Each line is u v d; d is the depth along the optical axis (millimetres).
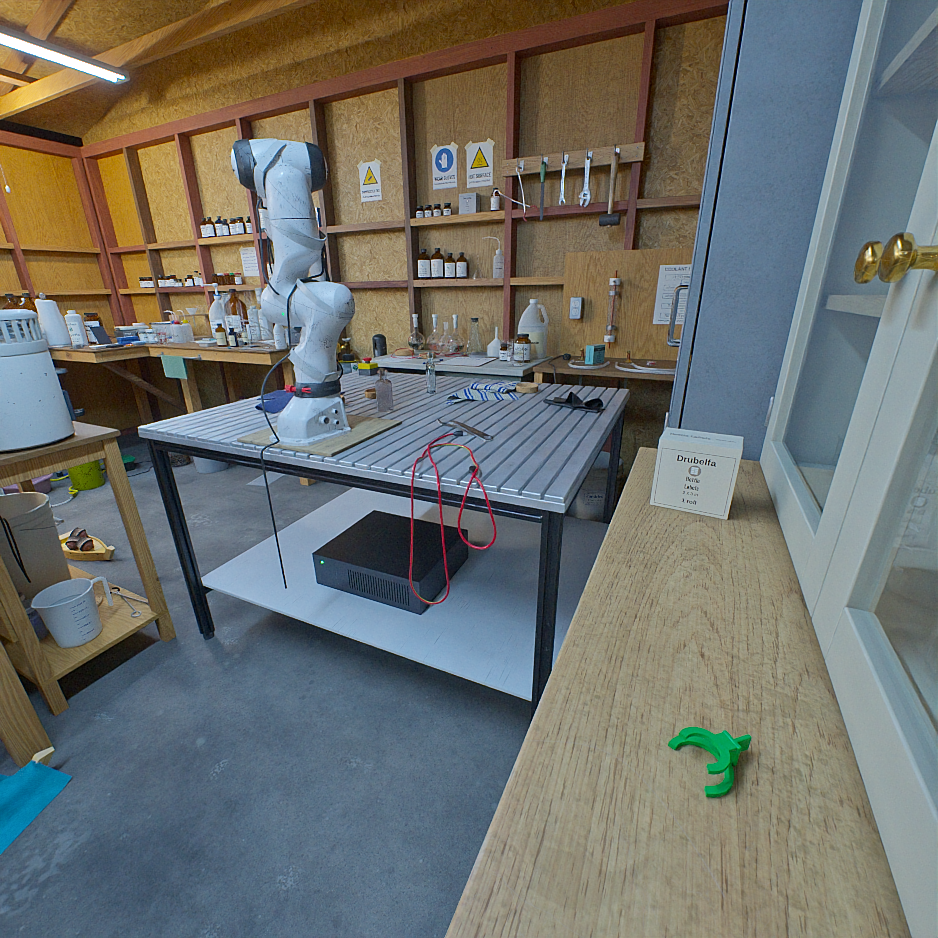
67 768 1219
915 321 306
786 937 212
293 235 1060
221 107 2965
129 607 1655
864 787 277
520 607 1481
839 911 221
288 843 1051
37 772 1150
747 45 655
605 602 448
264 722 1354
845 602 347
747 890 230
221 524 2527
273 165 1055
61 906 936
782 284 732
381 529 1720
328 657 1596
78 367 3837
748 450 834
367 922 915
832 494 412
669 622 420
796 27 627
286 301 1133
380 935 895
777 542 549
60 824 1087
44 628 1503
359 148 2657
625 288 2213
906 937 210
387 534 1685
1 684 1134
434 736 1307
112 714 1380
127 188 3583
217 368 3826
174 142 3228
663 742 308
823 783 280
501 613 1454
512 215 2336
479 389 1794
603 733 315
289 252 1078
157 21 2785
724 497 597
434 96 2386
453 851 1033
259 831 1075
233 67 2831
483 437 1225
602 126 2116
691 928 216
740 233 733
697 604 443
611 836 255
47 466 1274
